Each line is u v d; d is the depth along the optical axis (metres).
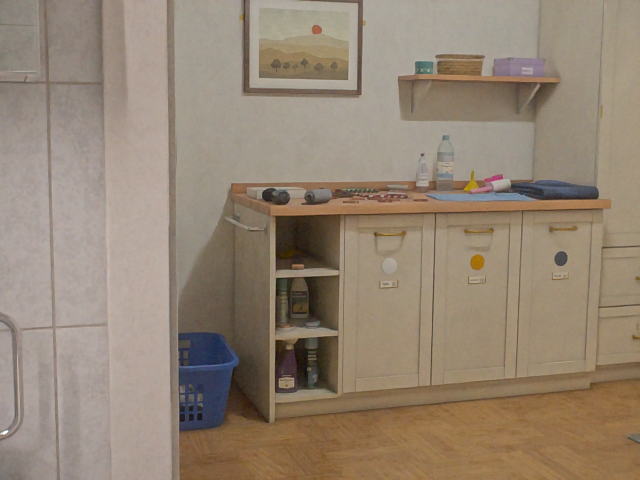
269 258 3.618
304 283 3.974
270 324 3.647
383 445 3.465
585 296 4.105
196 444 3.454
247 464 3.260
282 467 3.236
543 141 4.534
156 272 0.959
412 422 3.732
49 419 0.960
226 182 4.168
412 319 3.848
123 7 0.914
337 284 3.740
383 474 3.182
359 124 4.333
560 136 4.392
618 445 3.493
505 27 4.506
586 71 4.177
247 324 4.001
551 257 4.023
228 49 4.091
